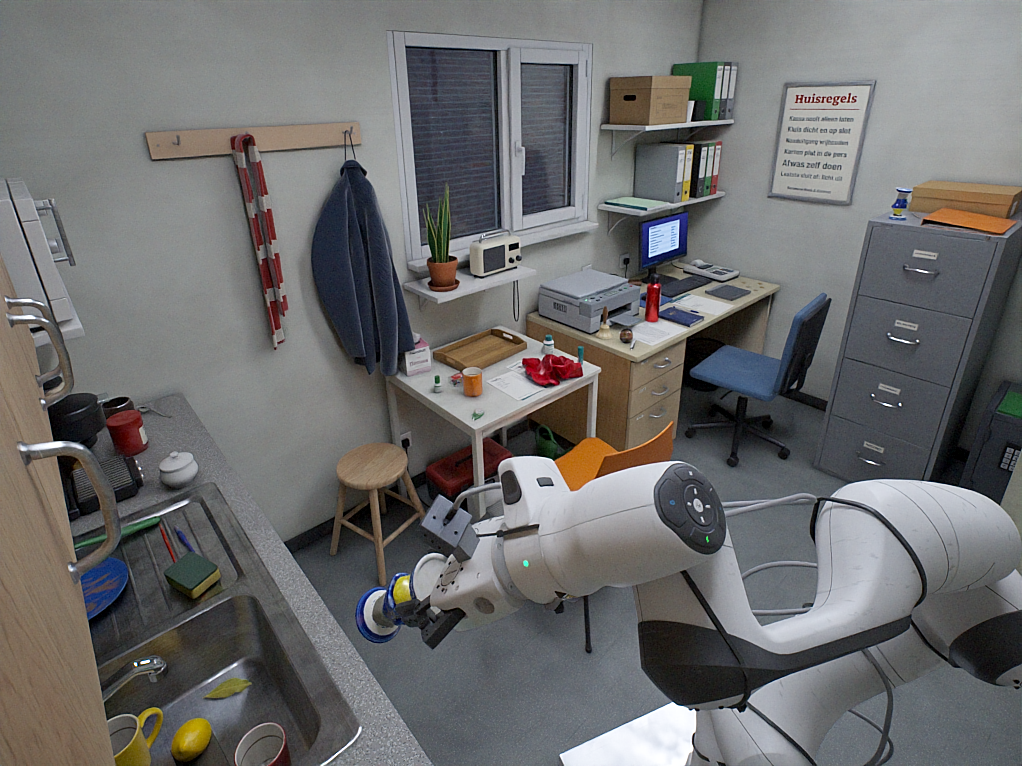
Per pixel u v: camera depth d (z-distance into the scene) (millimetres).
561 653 1972
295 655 1009
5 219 1059
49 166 1563
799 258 3308
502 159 2648
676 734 1043
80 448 470
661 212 3642
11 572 282
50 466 622
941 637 617
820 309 2669
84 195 1631
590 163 3058
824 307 2720
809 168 3131
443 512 552
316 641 1037
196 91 1746
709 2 3313
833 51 2904
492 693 1845
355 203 2135
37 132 1528
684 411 3457
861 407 2654
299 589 1148
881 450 2635
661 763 998
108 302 1741
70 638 383
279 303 2016
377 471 2247
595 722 1754
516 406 2137
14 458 406
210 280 1922
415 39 2186
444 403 2168
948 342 2324
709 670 420
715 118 3235
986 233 2156
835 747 1679
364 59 2073
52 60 1510
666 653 437
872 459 2678
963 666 595
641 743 1029
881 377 2553
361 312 2222
